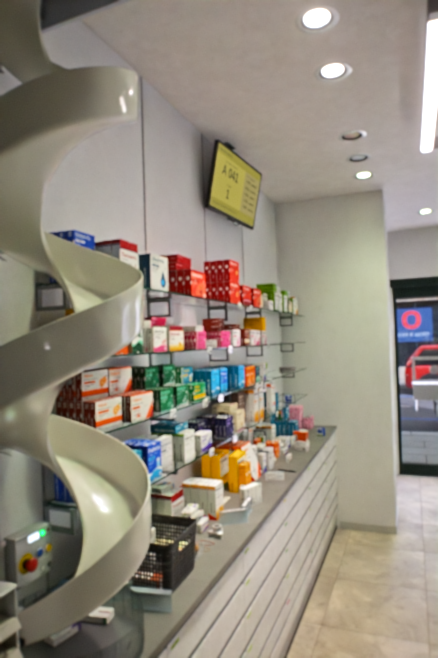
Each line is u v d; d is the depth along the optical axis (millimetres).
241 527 1980
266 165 3417
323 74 2259
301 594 2755
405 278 5644
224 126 2765
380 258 4064
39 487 1497
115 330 1071
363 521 4107
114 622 1291
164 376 1990
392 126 2824
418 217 5066
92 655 1149
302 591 2781
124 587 1504
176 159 2508
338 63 2141
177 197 2502
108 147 1928
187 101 2457
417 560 3508
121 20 1804
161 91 2347
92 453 1405
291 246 4366
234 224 3227
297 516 2725
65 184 1673
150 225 2226
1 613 926
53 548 1541
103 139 1897
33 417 1117
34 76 1302
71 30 1726
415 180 3838
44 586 1494
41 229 1199
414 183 3914
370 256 4096
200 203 2782
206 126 2757
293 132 2876
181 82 2271
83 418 1487
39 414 1123
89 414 1468
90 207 1803
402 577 3268
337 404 4200
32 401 1043
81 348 1015
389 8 1777
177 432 1990
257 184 3265
